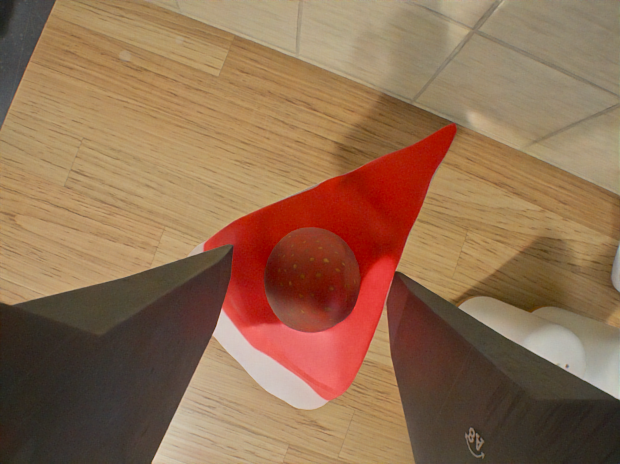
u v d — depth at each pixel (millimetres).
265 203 304
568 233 321
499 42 207
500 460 52
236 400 297
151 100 301
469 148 318
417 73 267
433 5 199
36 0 346
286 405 299
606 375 220
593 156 281
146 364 60
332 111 311
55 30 298
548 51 199
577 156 291
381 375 305
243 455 296
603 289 321
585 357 215
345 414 302
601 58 188
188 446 293
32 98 295
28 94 295
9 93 342
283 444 298
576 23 174
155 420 68
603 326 245
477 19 197
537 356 61
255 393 298
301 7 242
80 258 293
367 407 304
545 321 224
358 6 222
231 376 297
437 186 314
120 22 302
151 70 302
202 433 294
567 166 313
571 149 285
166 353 67
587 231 322
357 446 302
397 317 93
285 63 310
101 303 55
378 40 247
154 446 69
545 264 319
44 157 294
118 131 298
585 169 305
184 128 302
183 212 300
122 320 51
